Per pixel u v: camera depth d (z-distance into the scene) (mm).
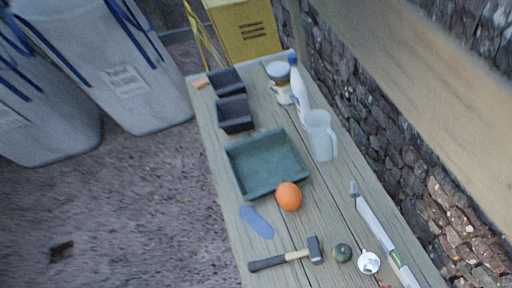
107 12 1514
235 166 833
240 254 701
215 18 1195
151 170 1996
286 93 925
